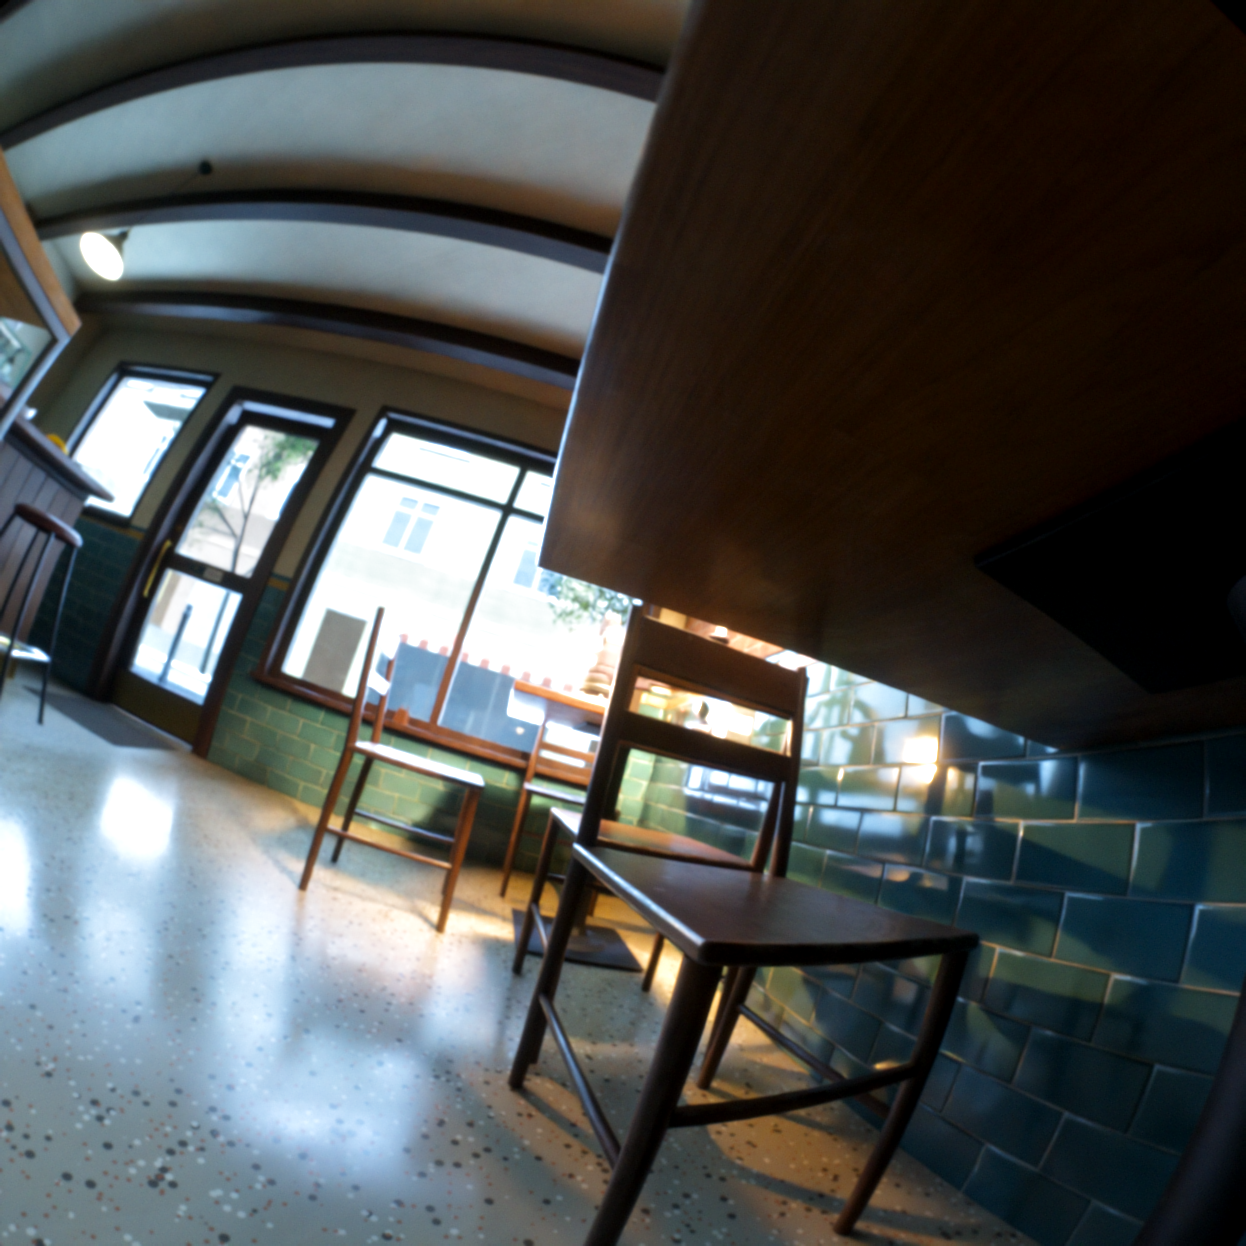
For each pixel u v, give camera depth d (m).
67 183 0.903
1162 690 0.259
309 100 0.994
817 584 0.319
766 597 0.361
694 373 0.180
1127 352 0.088
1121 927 0.333
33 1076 0.140
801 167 0.088
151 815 1.012
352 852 1.616
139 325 2.284
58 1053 0.194
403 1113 0.434
